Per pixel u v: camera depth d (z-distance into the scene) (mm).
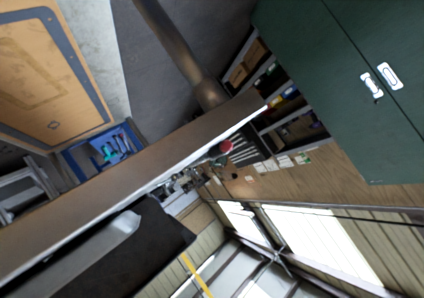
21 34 450
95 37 580
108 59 690
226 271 6707
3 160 1261
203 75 298
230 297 5362
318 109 1478
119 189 188
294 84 1677
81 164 2218
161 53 1276
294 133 2363
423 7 841
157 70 1430
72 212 170
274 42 1470
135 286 450
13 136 736
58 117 802
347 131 1392
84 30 539
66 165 1976
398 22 921
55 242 161
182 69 306
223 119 253
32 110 680
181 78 1806
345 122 1369
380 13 952
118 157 2132
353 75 1180
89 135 1127
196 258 7866
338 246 3163
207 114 247
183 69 305
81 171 1253
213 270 7169
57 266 209
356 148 1406
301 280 4761
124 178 192
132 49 1080
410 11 875
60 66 591
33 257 154
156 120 2463
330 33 1159
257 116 2276
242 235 6766
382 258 2552
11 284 223
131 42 1029
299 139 2308
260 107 282
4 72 504
